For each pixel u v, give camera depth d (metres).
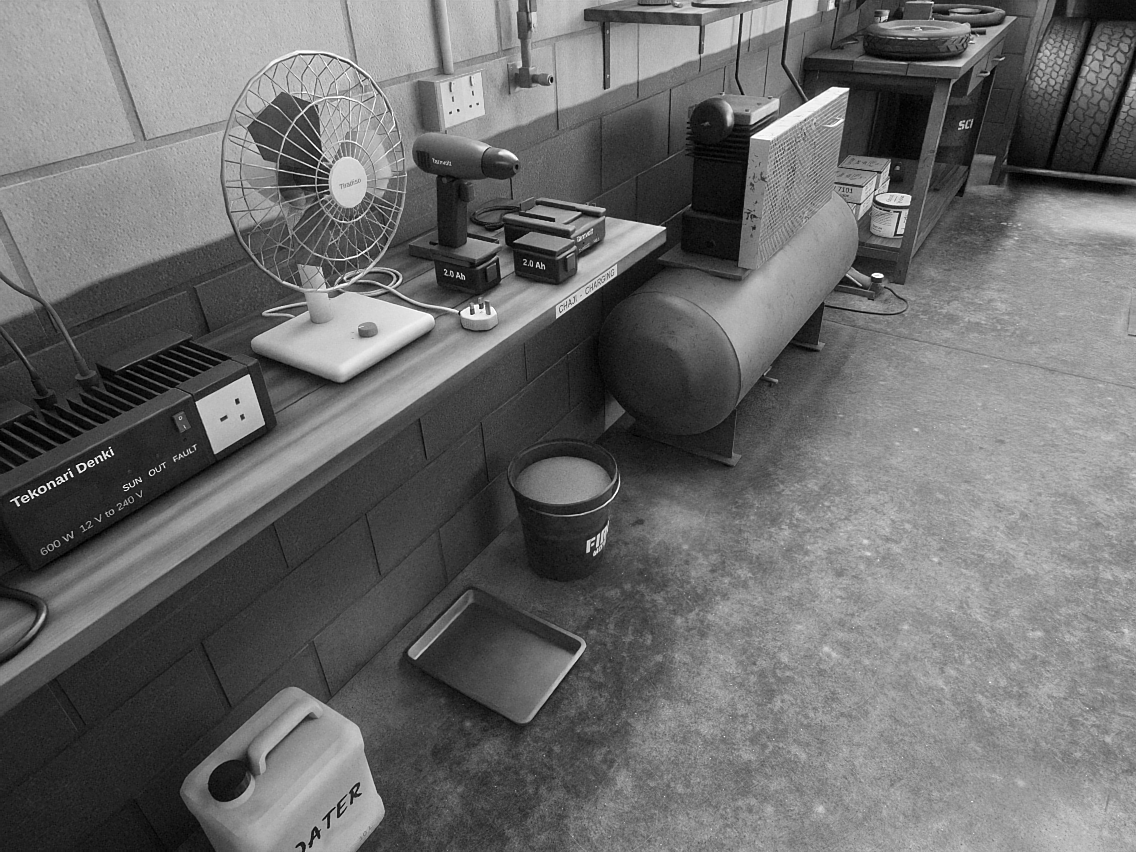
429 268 1.381
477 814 1.489
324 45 1.230
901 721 1.628
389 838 1.456
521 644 1.821
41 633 0.701
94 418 0.840
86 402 0.867
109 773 1.274
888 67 3.012
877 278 3.295
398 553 1.773
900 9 3.873
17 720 1.115
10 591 0.735
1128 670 1.718
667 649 1.802
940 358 2.880
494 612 1.906
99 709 1.224
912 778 1.524
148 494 0.838
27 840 1.183
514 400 2.011
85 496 0.779
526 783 1.538
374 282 1.316
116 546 0.795
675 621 1.870
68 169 0.972
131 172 1.034
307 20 1.192
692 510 2.208
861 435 2.488
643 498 2.258
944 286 3.399
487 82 1.578
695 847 1.425
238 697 1.472
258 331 1.193
